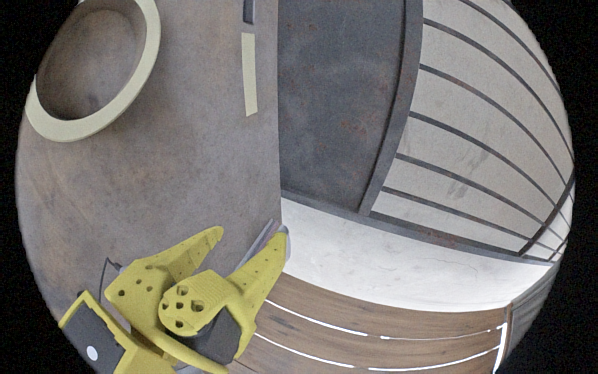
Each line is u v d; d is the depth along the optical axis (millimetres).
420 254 625
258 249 315
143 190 99
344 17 238
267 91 220
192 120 129
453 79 203
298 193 612
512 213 252
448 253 536
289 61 359
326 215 745
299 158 533
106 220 67
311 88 384
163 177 117
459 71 216
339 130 421
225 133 176
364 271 913
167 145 113
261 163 271
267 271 73
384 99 322
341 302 597
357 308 564
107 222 67
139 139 86
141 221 100
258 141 244
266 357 386
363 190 495
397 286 883
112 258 68
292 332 489
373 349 385
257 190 284
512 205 208
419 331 391
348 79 332
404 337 393
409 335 393
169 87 95
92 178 53
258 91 203
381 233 661
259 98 210
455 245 404
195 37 91
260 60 180
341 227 750
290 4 253
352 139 419
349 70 317
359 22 233
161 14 50
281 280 691
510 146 197
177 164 128
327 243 880
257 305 62
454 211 363
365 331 466
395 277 824
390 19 198
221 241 222
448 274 605
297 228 913
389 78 287
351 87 341
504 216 287
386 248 703
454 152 343
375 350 378
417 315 466
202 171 161
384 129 363
